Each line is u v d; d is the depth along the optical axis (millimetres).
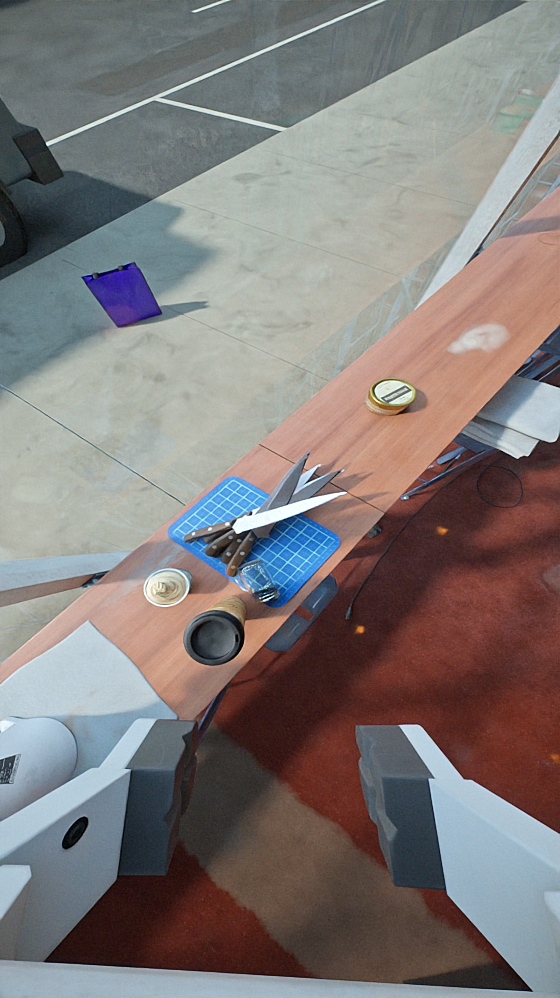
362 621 1412
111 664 483
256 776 1213
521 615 1395
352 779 1197
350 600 1449
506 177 718
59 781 409
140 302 2090
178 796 54
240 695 1321
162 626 502
